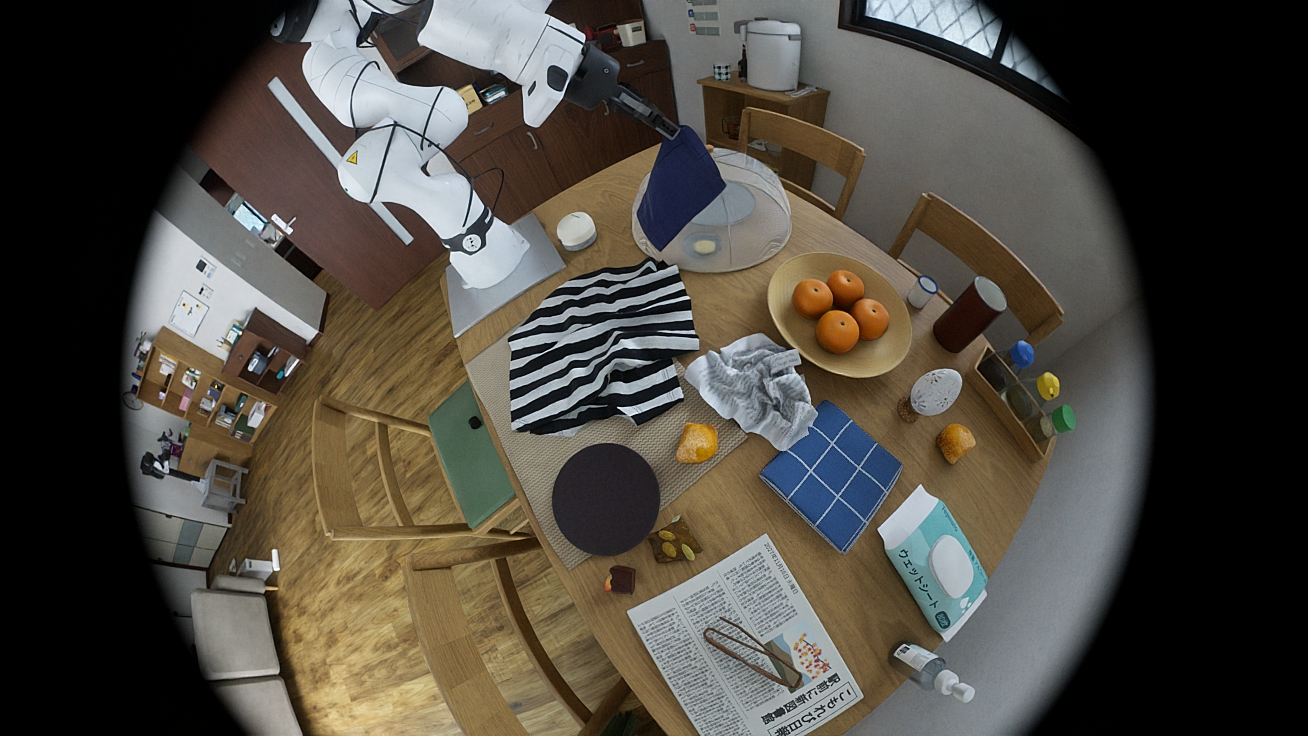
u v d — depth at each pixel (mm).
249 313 1453
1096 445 259
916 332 387
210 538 1418
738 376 397
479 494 713
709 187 405
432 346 1620
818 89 845
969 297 286
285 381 1924
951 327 334
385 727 757
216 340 1320
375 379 1655
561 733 737
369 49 683
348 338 1984
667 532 348
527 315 556
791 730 221
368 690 852
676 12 990
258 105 502
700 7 881
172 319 853
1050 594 201
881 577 279
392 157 310
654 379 439
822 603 287
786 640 275
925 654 186
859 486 322
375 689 855
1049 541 277
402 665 908
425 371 1550
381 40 606
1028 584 265
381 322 1906
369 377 1683
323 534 1278
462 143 1171
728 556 336
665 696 277
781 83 820
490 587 1018
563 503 390
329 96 219
